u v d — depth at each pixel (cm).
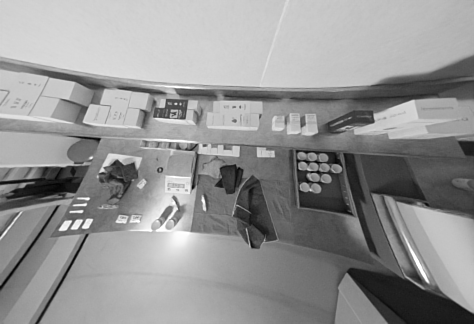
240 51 28.0
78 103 41.4
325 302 127.4
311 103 41.3
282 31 24.0
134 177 82.6
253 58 29.4
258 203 76.9
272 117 40.6
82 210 80.0
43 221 145.0
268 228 73.7
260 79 35.8
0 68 44.8
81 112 42.7
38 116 38.1
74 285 137.1
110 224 77.7
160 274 134.2
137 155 86.9
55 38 32.4
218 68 32.9
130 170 82.7
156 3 22.3
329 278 130.5
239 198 77.2
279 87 38.6
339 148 37.6
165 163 85.0
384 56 29.8
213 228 74.7
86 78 41.7
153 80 40.0
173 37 26.6
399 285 130.7
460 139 80.8
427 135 34.6
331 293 128.5
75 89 40.6
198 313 127.5
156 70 35.7
